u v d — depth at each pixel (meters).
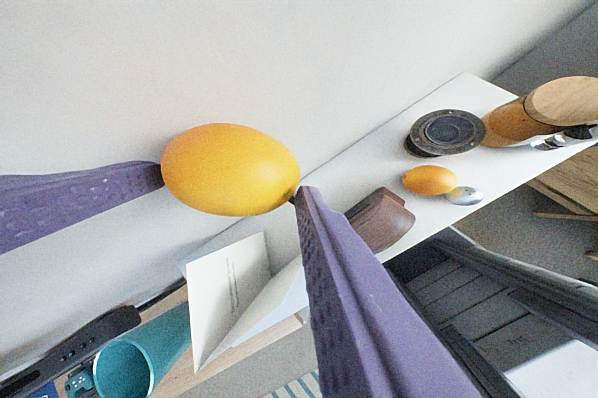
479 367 0.288
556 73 0.606
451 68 0.243
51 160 0.063
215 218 0.243
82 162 0.070
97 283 0.207
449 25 0.136
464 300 0.496
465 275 0.569
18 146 0.054
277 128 0.128
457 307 0.490
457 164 0.271
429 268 0.701
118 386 0.170
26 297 0.141
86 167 0.073
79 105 0.054
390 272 0.688
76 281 0.168
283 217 0.323
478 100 0.278
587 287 0.362
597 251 0.754
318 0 0.066
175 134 0.083
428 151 0.236
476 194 0.224
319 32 0.078
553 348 0.316
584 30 0.500
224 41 0.060
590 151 0.415
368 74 0.133
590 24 0.486
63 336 0.391
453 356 0.321
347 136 0.252
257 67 0.076
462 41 0.180
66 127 0.057
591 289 0.356
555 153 0.245
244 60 0.070
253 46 0.067
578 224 0.781
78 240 0.113
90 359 0.683
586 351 0.303
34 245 0.095
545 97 0.182
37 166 0.062
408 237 0.271
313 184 0.319
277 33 0.068
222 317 0.182
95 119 0.059
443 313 0.499
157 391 0.599
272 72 0.083
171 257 0.302
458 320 0.457
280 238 0.318
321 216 0.053
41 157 0.060
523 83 0.690
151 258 0.240
